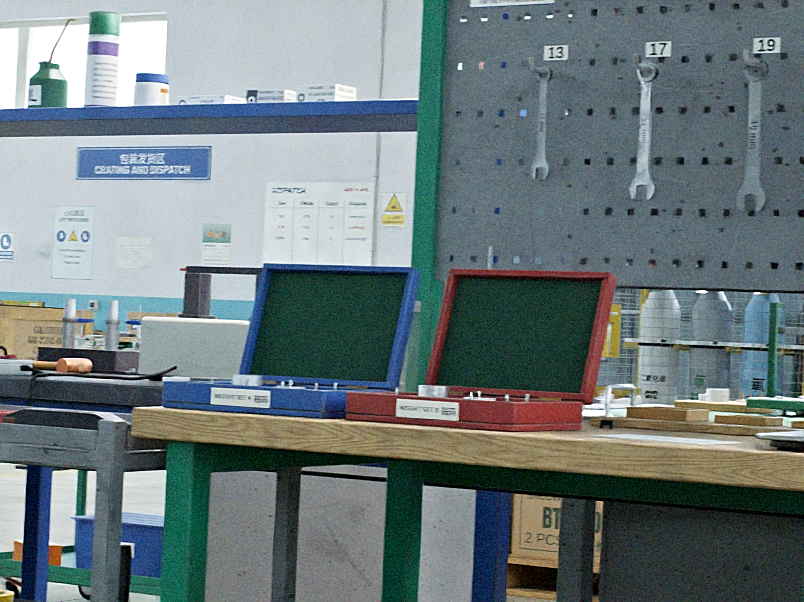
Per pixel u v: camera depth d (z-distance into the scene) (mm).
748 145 2932
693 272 3009
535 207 3145
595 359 2613
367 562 5855
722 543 3194
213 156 17830
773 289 2946
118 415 3272
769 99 2959
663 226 3036
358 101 3454
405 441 2469
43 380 3779
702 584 3208
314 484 5956
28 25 19086
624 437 2412
